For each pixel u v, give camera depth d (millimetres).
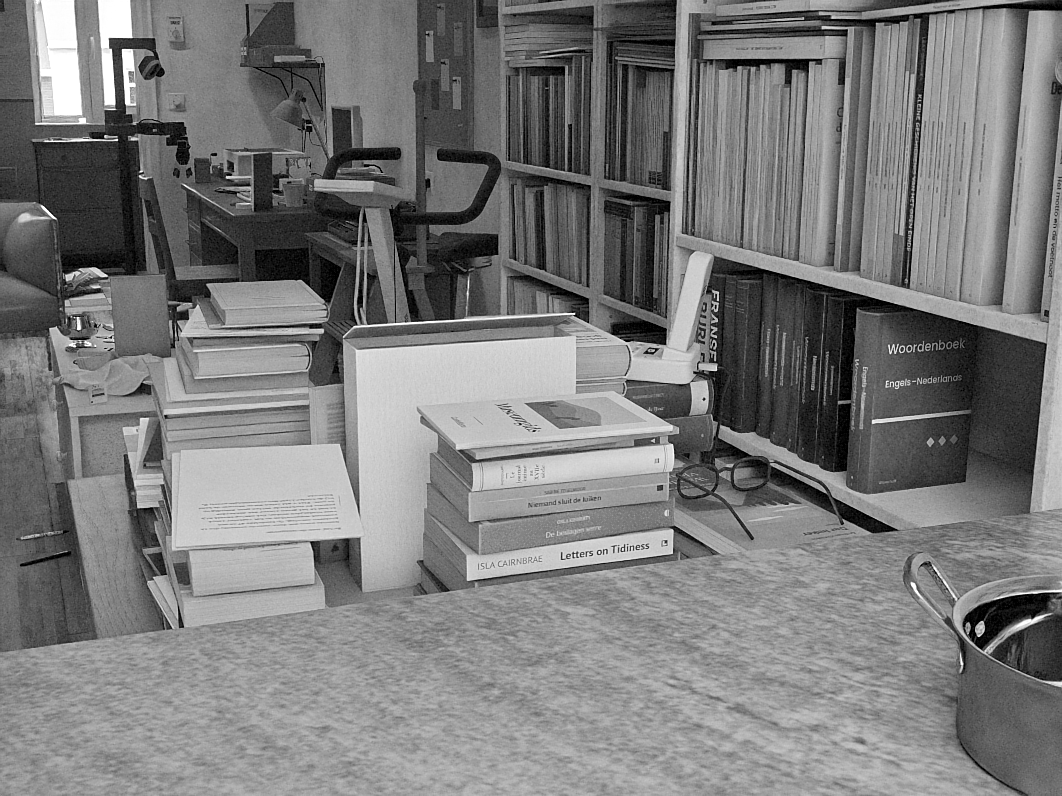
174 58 7119
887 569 1102
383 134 5643
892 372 1587
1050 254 1290
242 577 1170
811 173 1653
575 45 3331
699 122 1905
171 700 870
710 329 1926
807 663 928
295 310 1612
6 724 837
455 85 4680
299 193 5260
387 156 3390
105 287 8019
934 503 1582
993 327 1359
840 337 1661
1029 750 749
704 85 1885
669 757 801
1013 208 1329
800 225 1704
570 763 793
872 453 1603
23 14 8568
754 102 1764
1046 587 875
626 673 911
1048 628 880
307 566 1186
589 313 3052
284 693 880
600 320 3027
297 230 5115
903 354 1587
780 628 985
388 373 1411
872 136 1535
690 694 881
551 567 1265
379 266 3236
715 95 1859
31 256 5168
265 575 1176
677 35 1924
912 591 814
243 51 7095
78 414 3279
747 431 1882
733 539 1410
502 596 1042
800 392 1763
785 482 1829
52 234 5099
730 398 1898
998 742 768
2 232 5525
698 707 863
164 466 1482
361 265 4198
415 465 1444
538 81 3261
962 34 1378
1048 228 1335
